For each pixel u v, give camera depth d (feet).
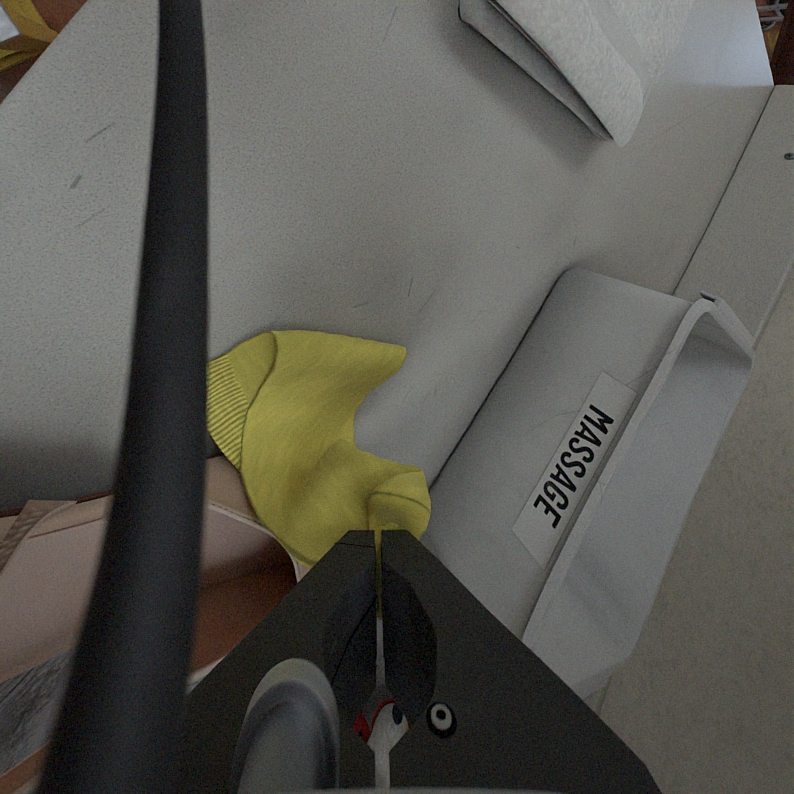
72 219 0.465
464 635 0.293
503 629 0.299
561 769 0.221
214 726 0.240
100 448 0.524
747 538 1.001
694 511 1.073
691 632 0.985
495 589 0.695
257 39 0.534
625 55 0.758
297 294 0.631
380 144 0.653
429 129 0.693
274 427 0.631
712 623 0.974
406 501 0.453
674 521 0.946
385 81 0.637
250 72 0.538
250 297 0.594
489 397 0.913
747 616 0.952
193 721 0.243
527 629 0.631
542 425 0.791
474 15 0.641
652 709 0.972
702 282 1.308
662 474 0.996
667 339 0.713
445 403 0.856
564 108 0.856
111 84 0.461
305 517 0.486
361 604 0.359
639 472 1.024
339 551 0.401
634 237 1.122
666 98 1.072
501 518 0.747
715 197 1.385
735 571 0.988
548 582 0.640
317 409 0.671
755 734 0.891
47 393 0.481
